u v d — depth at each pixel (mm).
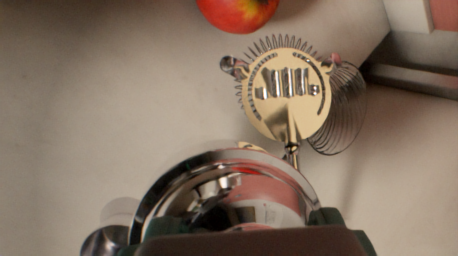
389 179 444
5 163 283
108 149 330
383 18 531
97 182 331
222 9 314
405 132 476
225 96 394
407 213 411
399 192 429
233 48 384
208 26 360
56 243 323
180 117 367
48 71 285
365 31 513
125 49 316
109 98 319
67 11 282
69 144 308
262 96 426
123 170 344
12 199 292
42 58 280
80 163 318
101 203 339
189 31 349
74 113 304
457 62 548
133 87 329
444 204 402
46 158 300
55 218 317
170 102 356
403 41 577
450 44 531
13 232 299
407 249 387
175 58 347
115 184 342
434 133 460
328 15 459
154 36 329
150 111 345
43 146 296
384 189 438
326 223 142
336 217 146
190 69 360
